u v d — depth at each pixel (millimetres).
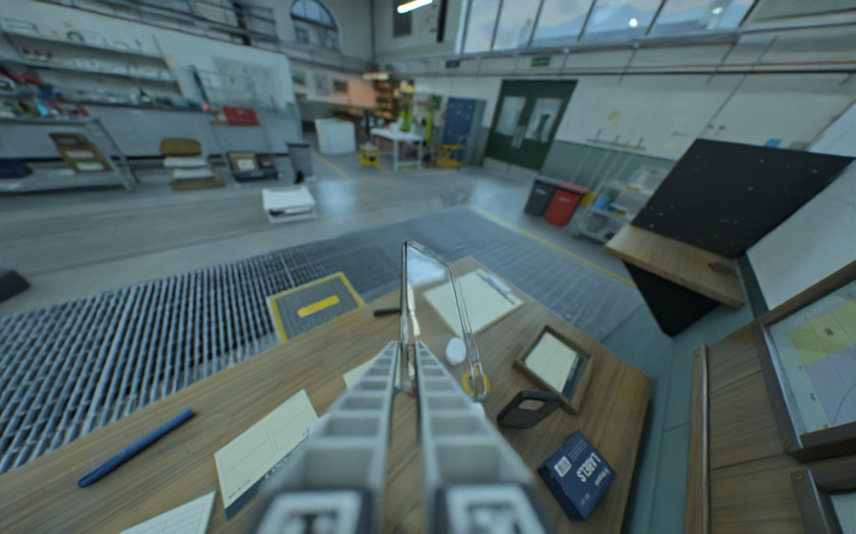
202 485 336
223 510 319
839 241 403
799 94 2826
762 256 579
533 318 700
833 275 333
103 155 2625
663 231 789
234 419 406
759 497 229
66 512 302
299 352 524
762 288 493
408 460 386
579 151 4806
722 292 527
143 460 351
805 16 2660
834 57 2606
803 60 2745
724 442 299
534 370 539
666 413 479
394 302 690
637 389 542
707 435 325
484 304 720
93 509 307
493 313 692
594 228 3135
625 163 4253
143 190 2992
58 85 3427
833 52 2603
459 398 94
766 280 500
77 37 3262
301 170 3908
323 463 64
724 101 3256
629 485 392
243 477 346
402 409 450
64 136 2567
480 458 68
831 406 227
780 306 377
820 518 177
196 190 3181
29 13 3050
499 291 783
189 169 3159
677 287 641
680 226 753
